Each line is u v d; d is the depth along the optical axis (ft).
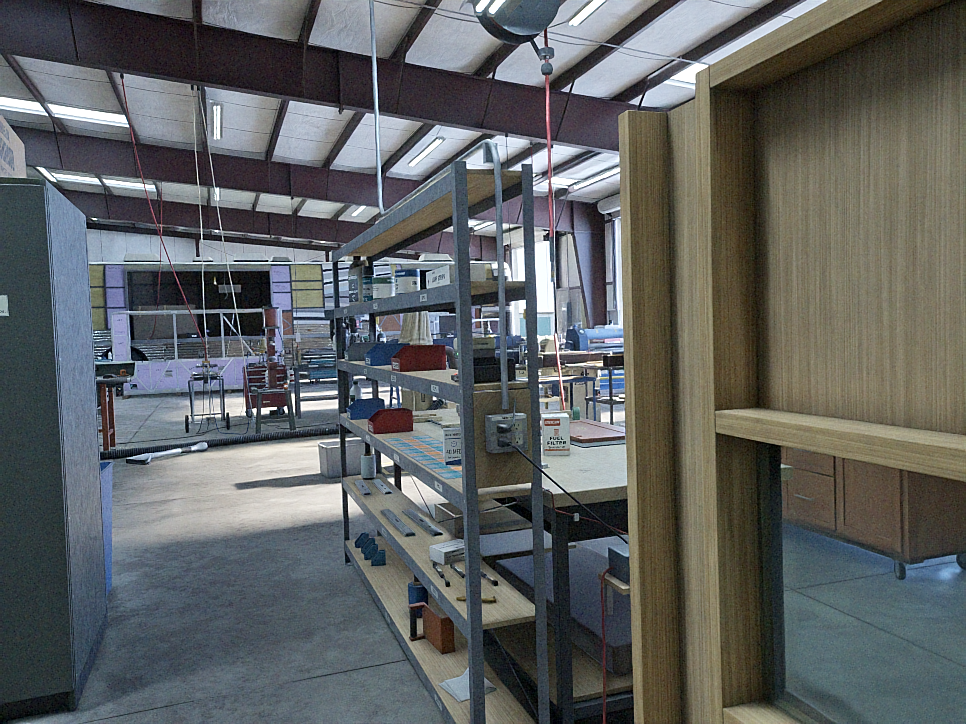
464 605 7.656
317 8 31.528
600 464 8.761
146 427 37.671
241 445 30.474
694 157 4.604
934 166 3.107
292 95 35.453
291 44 35.369
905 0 2.980
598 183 62.910
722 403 4.081
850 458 3.216
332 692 9.475
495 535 12.989
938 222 3.101
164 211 79.685
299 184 59.965
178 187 74.750
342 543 15.993
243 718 8.937
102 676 10.206
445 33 34.282
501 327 6.997
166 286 75.786
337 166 61.593
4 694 8.996
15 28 31.691
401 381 9.377
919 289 3.194
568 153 54.111
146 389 55.508
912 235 3.214
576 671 8.396
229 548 15.947
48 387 9.032
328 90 35.998
